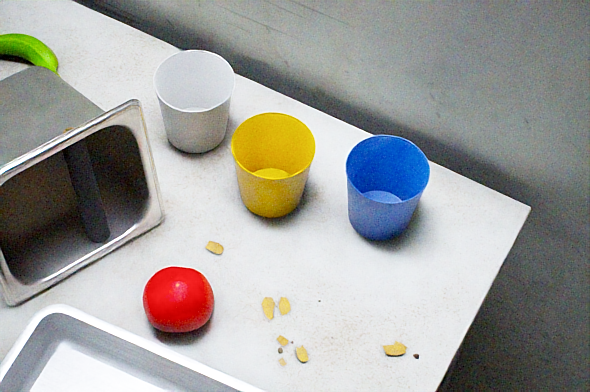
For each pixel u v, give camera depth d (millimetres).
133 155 1079
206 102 1211
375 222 1111
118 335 1028
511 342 1432
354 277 1122
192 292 1041
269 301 1099
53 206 1136
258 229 1145
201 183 1170
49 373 1044
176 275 1047
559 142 1119
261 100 1232
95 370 1049
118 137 1082
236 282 1111
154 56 1256
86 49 1256
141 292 1098
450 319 1104
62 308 1039
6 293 1061
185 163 1182
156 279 1050
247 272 1117
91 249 1105
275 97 1235
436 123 1187
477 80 1109
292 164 1166
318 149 1202
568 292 1296
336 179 1183
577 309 1312
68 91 1066
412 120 1202
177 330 1053
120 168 1124
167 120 1152
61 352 1056
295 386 1056
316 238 1143
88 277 1103
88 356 1056
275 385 1056
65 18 1278
